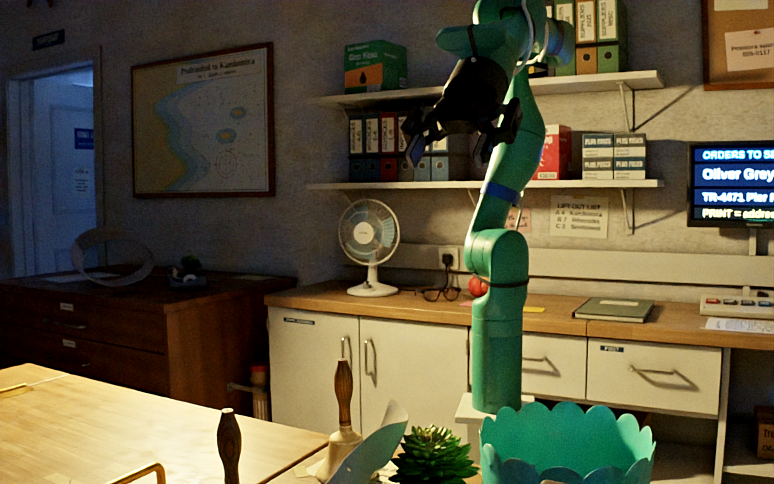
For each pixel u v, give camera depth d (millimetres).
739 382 2065
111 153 3503
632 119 2199
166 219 3321
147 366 2323
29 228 4147
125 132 3436
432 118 768
